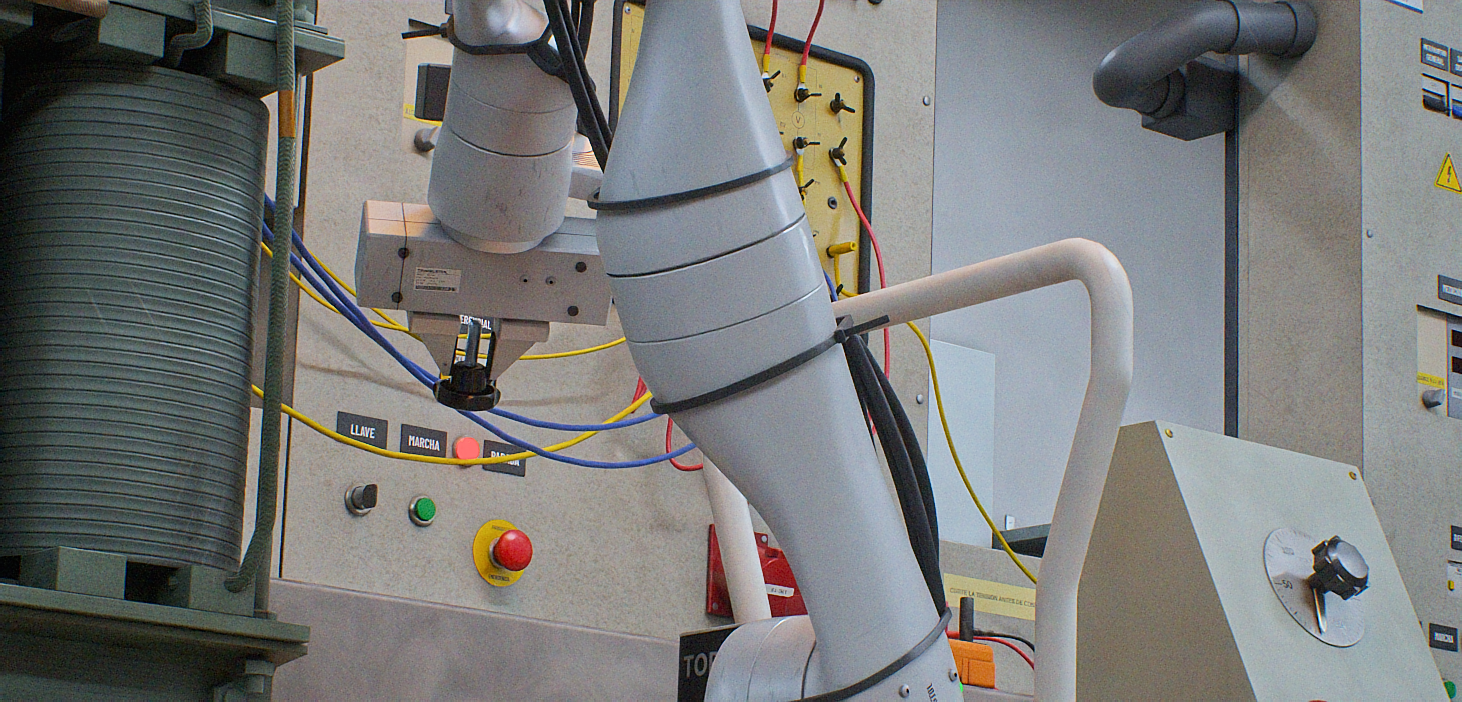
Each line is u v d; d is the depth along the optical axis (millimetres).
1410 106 4338
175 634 1783
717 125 1478
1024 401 8034
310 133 3245
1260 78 4411
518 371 3364
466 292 1898
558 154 1850
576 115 1857
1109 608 3343
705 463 2361
